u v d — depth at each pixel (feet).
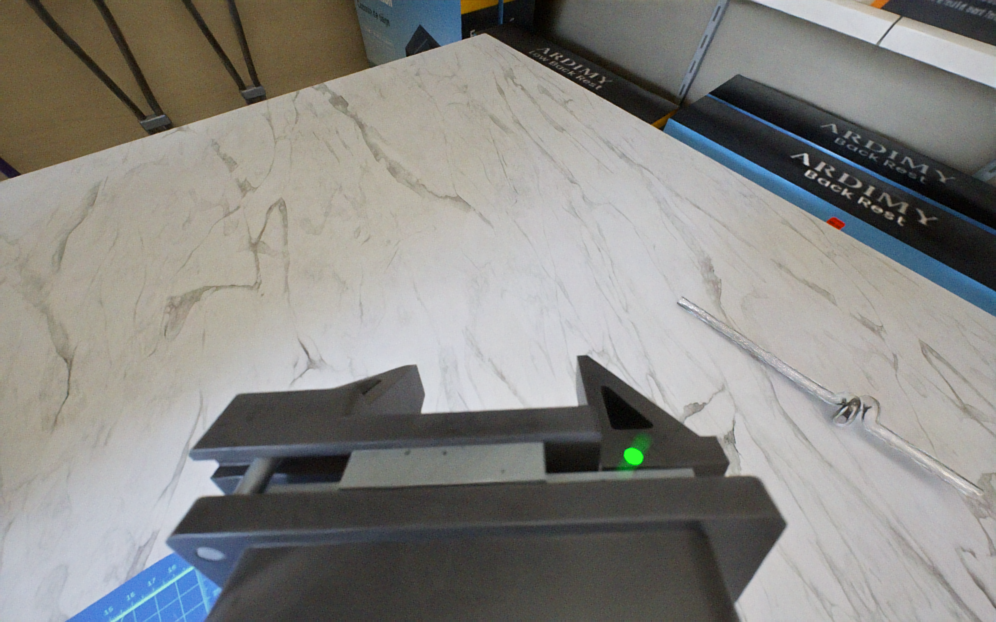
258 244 1.140
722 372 1.017
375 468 0.240
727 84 2.179
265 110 1.532
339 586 0.189
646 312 1.110
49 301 0.981
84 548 0.703
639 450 0.317
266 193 1.265
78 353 0.910
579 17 3.158
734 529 0.197
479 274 1.141
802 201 1.692
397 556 0.199
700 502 0.198
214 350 0.940
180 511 0.747
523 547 0.198
